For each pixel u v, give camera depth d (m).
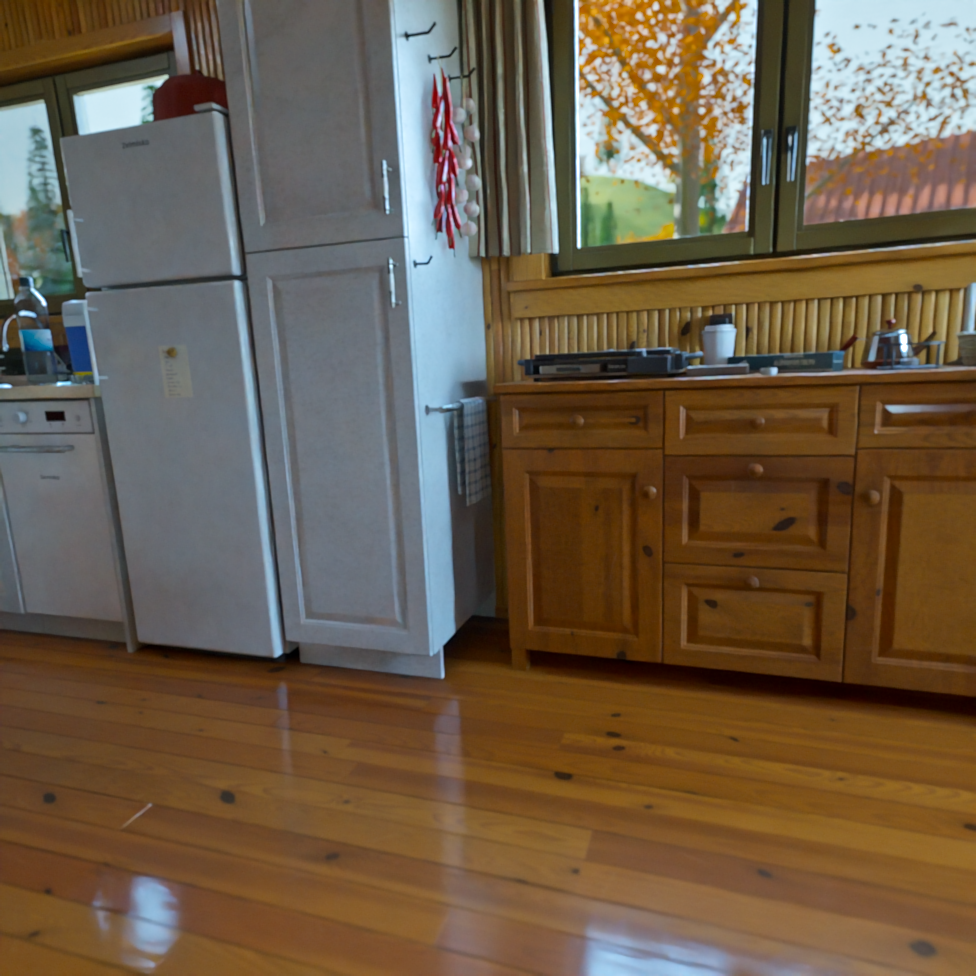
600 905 1.173
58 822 1.458
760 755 1.584
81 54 2.599
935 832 1.321
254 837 1.379
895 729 1.673
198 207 1.875
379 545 1.928
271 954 1.107
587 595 1.919
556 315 2.200
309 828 1.397
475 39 2.030
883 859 1.256
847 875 1.221
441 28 1.912
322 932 1.143
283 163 1.795
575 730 1.717
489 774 1.550
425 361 1.857
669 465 1.775
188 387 2.002
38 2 2.615
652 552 1.834
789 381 1.633
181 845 1.367
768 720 1.731
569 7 2.077
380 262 1.761
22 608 2.450
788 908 1.154
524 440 1.888
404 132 1.709
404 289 1.754
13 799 1.547
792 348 2.019
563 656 2.145
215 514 2.063
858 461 1.633
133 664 2.228
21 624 2.562
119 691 2.043
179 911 1.203
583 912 1.159
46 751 1.736
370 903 1.198
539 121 2.028
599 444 1.823
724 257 2.077
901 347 1.793
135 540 2.186
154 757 1.683
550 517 1.909
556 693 1.910
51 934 1.171
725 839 1.318
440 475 1.974
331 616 2.032
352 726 1.782
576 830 1.357
